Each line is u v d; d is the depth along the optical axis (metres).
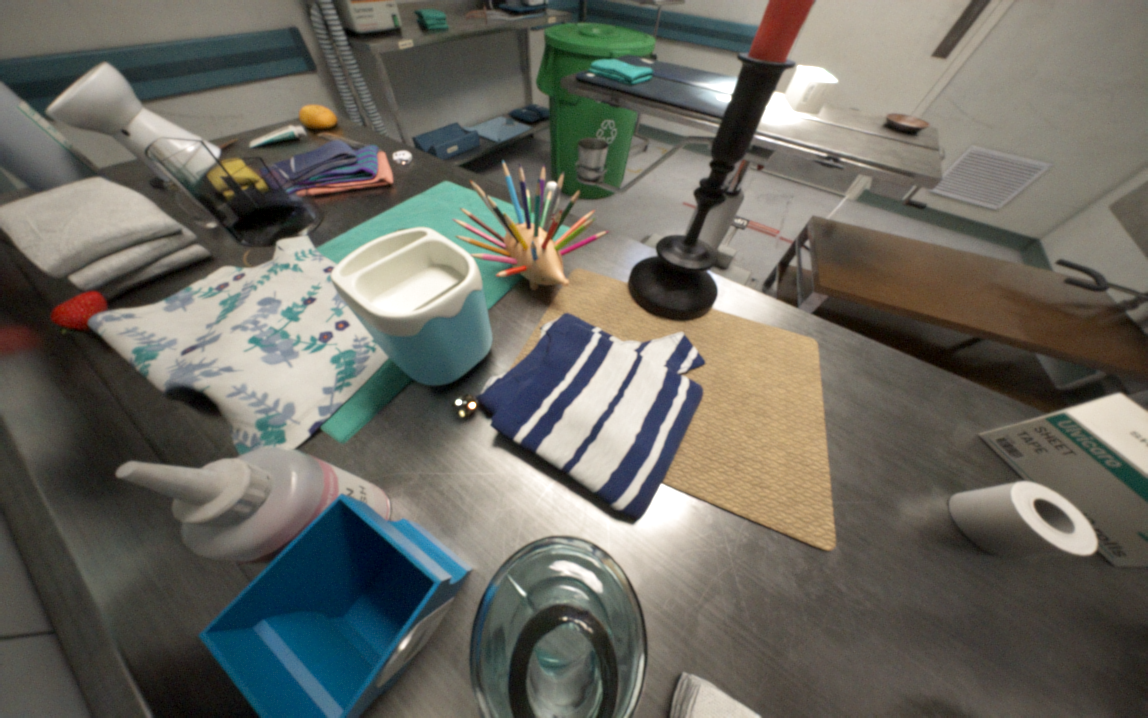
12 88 1.042
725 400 0.345
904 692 0.217
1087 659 0.233
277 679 0.145
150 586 0.176
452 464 0.292
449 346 0.280
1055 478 0.293
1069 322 1.170
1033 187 2.069
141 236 0.383
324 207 0.532
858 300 1.213
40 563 0.157
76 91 0.407
